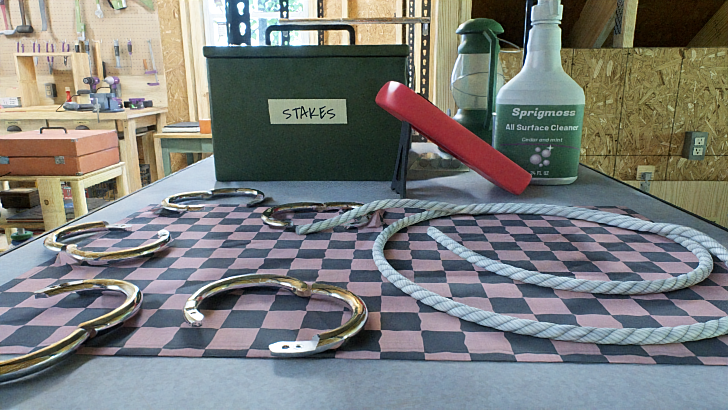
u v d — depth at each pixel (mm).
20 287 332
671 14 2344
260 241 422
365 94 633
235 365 243
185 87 4113
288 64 626
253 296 317
